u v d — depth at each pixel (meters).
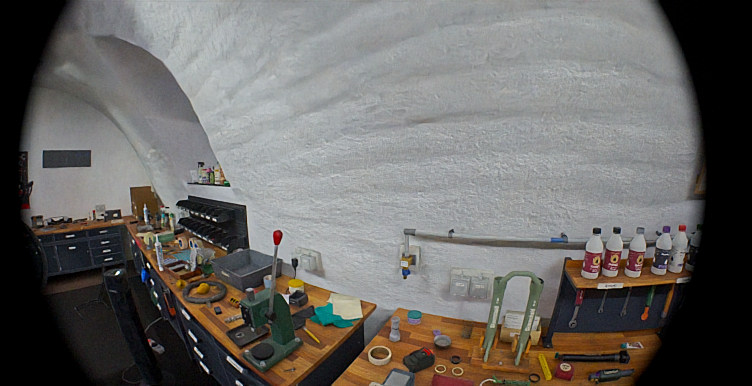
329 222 1.342
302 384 0.708
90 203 2.429
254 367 0.675
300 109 1.078
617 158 0.545
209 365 1.081
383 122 0.913
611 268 0.496
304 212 1.414
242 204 1.782
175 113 2.234
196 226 2.046
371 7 0.673
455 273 0.996
